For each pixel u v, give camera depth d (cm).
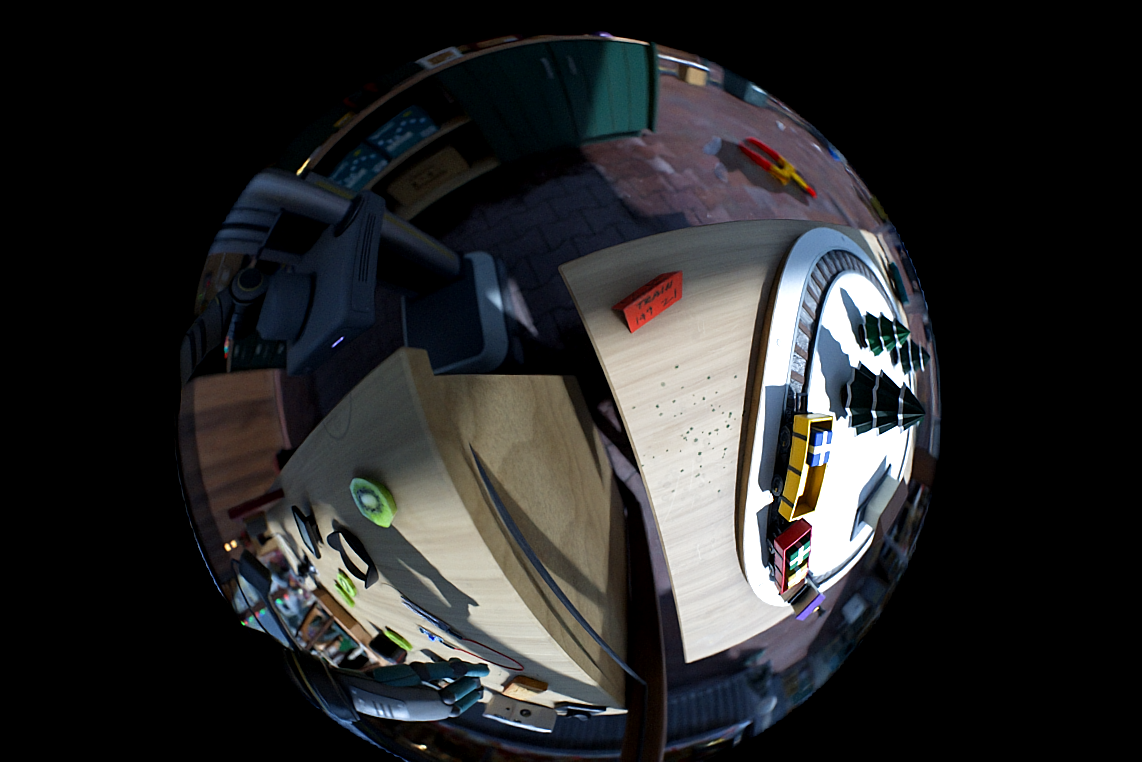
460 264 74.1
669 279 16.4
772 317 16.5
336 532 17.9
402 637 21.8
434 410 15.9
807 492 14.9
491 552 15.3
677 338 20.4
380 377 14.9
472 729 93.3
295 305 22.7
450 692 7.1
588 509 44.8
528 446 30.0
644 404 21.7
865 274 9.9
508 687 17.3
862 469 14.1
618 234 87.4
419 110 27.7
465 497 15.6
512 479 23.3
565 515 32.6
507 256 97.1
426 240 54.7
